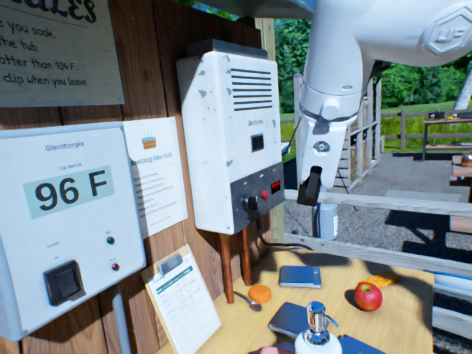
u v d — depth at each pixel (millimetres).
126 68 631
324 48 323
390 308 820
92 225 503
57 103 521
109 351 637
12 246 413
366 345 684
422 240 3050
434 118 6308
